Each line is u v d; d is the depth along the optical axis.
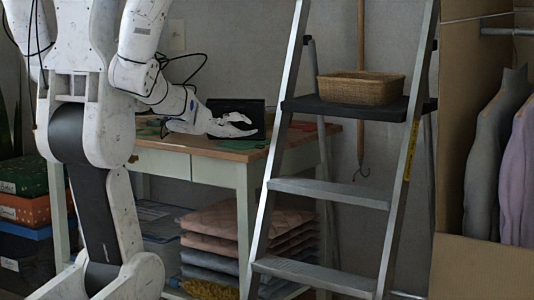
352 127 2.730
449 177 2.042
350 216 2.806
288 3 2.788
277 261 2.232
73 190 2.011
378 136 2.677
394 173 2.668
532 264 1.870
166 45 3.168
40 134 1.929
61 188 2.917
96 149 1.862
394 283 2.751
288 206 2.961
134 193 3.446
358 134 2.664
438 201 2.002
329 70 2.741
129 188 2.036
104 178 1.959
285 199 2.963
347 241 2.834
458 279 1.978
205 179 2.458
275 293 2.573
